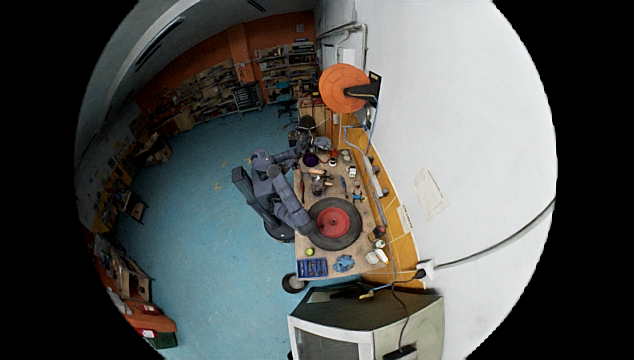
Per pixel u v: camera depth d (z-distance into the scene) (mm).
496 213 122
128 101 1661
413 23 243
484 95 131
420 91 384
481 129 172
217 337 535
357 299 535
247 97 3544
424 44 260
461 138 251
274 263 1437
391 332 158
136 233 1243
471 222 208
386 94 634
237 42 2544
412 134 498
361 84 693
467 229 218
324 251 812
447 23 116
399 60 435
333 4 886
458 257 223
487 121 146
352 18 610
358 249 800
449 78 230
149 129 3502
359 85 684
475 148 203
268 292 1179
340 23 870
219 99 3964
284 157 1209
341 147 1665
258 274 1329
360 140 1154
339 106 802
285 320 936
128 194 1189
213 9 797
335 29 1140
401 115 550
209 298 970
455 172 289
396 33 364
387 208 769
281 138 3022
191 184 2297
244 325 808
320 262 747
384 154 782
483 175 180
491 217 137
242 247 1556
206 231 1664
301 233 622
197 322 602
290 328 328
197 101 3751
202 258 1365
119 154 1689
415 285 394
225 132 3480
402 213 601
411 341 106
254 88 3392
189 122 3970
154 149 3765
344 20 763
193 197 2082
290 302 1106
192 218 1790
